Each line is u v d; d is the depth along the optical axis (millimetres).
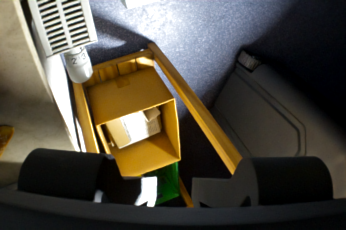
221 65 1371
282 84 1128
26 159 54
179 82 910
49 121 424
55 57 786
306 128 998
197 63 1301
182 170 1881
